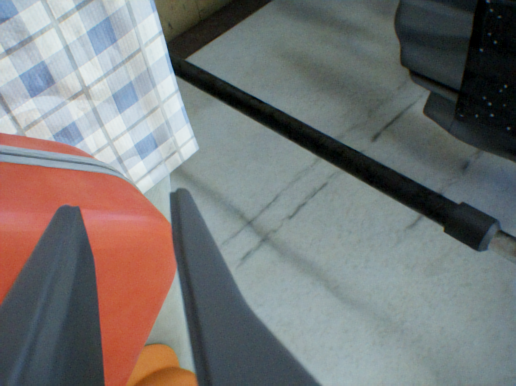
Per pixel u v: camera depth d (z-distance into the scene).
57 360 0.059
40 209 0.162
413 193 0.507
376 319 0.777
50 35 0.215
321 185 0.969
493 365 0.707
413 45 0.841
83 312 0.071
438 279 0.804
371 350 0.748
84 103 0.241
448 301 0.777
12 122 0.221
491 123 0.704
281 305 0.819
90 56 0.232
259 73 1.231
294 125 0.599
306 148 0.592
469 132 0.861
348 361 0.743
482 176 0.920
